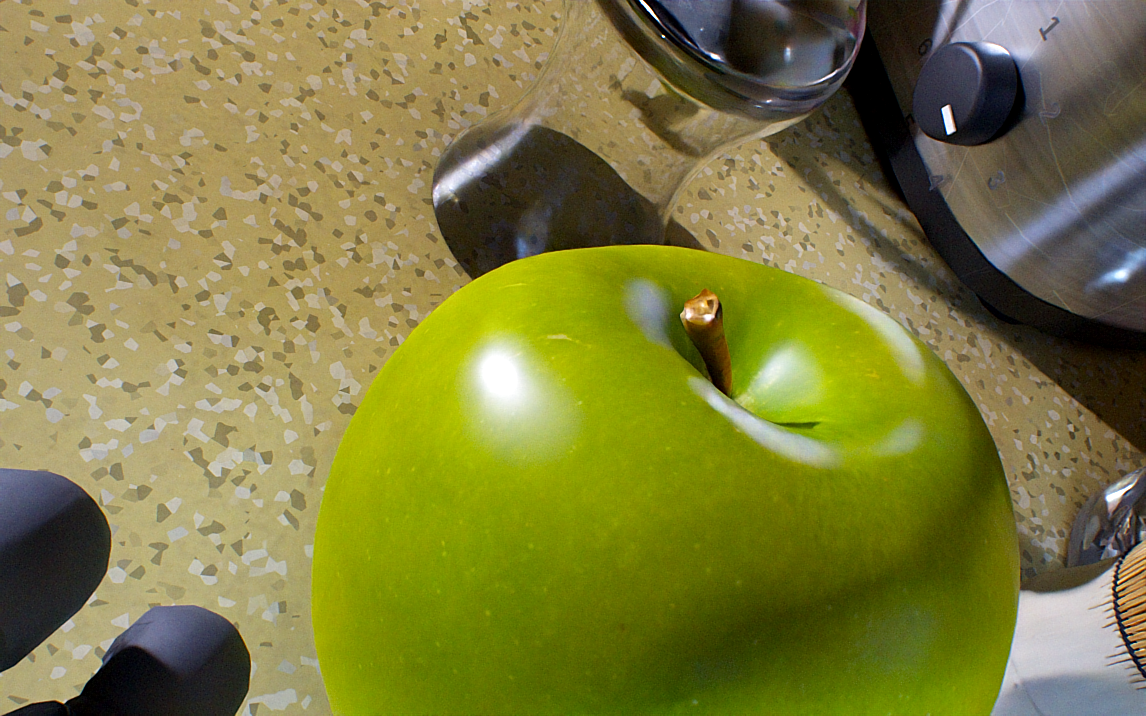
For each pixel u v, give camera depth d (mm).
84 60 214
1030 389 289
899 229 296
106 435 185
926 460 125
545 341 124
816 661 112
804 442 122
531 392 120
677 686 110
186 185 212
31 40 212
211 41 229
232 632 93
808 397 136
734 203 274
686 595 110
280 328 206
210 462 190
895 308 282
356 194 227
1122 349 313
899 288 286
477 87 255
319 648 145
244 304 205
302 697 179
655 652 110
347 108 236
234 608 181
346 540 134
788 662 111
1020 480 272
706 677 110
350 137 233
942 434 130
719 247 265
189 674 88
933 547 118
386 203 229
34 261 193
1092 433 291
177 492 185
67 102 209
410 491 124
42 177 200
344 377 207
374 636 128
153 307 198
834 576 113
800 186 287
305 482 195
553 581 112
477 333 128
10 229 194
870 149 306
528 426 118
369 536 129
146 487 183
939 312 288
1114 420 297
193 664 88
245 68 229
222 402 195
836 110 308
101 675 86
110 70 216
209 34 229
